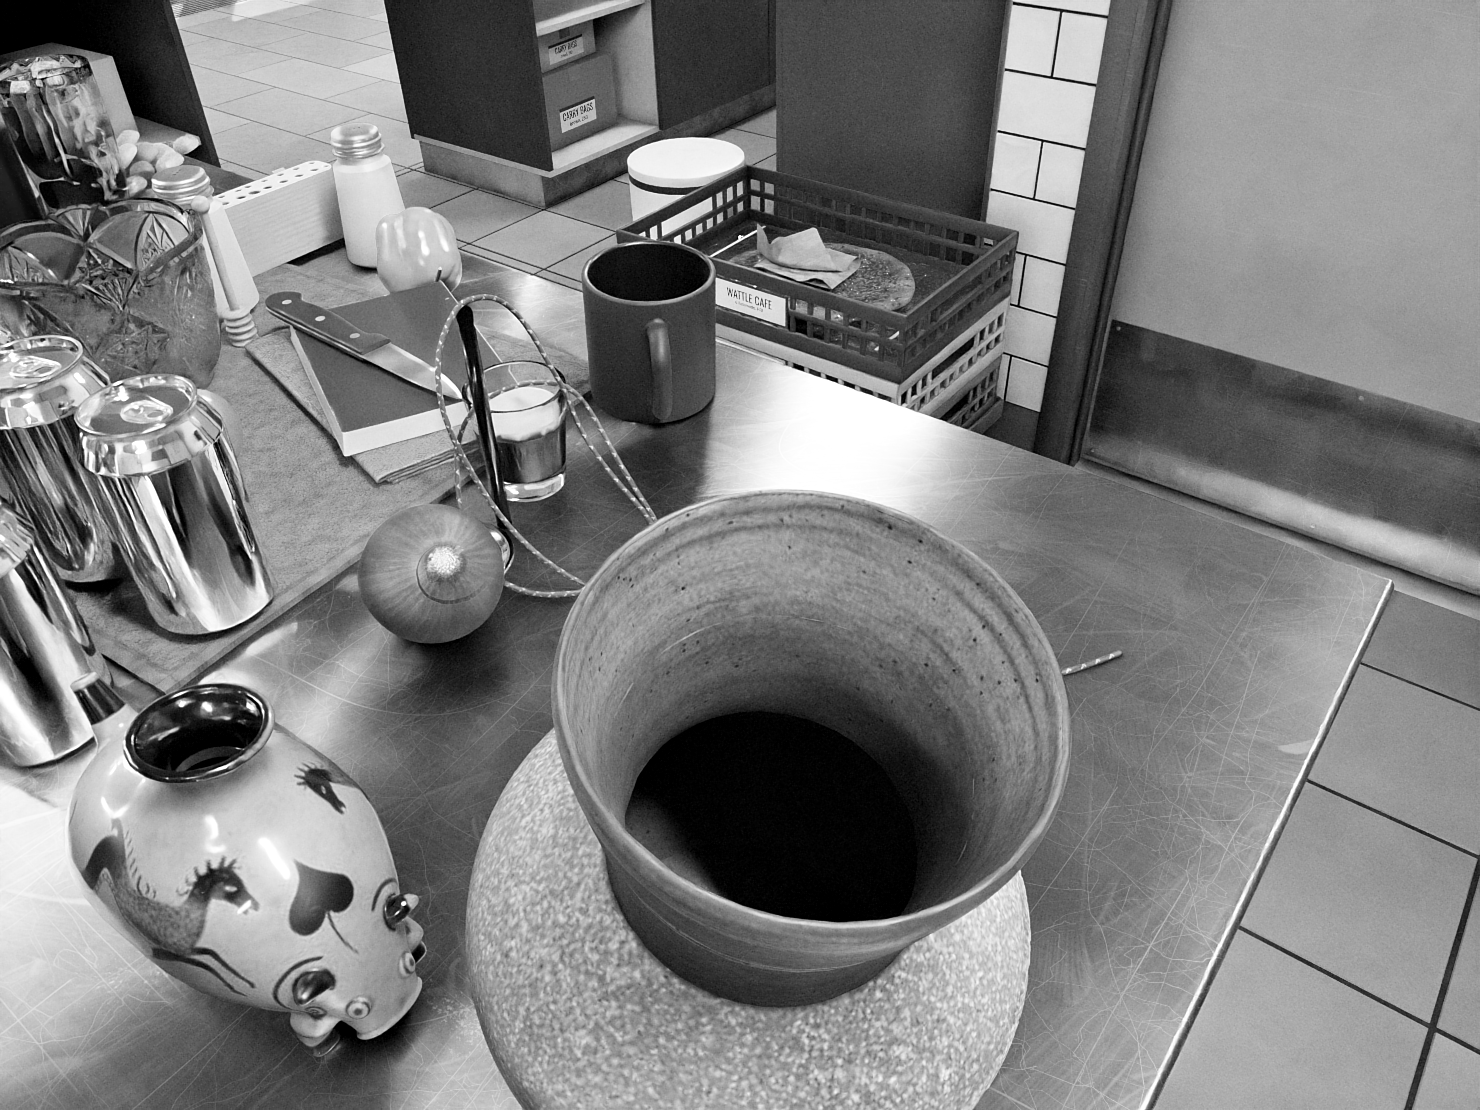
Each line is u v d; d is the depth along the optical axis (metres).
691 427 0.731
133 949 0.441
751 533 0.301
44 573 0.480
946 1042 0.308
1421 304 1.730
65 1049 0.410
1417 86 1.585
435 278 0.837
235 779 0.377
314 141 3.887
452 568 0.521
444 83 3.352
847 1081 0.294
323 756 0.430
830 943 0.221
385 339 0.751
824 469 0.690
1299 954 1.407
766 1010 0.290
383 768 0.512
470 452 0.703
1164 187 1.880
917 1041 0.303
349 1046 0.409
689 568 0.299
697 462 0.699
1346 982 1.377
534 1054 0.305
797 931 0.220
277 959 0.378
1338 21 1.603
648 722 0.315
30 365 0.555
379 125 4.005
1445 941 1.415
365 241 0.910
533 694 0.546
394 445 0.696
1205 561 0.614
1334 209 1.736
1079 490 0.668
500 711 0.538
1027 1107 0.387
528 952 0.313
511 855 0.333
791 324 1.873
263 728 0.379
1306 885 1.484
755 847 0.442
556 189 3.375
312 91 4.347
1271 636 0.567
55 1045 0.411
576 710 0.262
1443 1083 1.275
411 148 3.806
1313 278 1.808
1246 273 1.870
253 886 0.376
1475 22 1.506
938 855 0.296
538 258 3.084
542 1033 0.304
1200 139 1.804
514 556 0.628
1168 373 2.049
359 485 0.680
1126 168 1.869
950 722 0.305
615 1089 0.294
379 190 0.892
